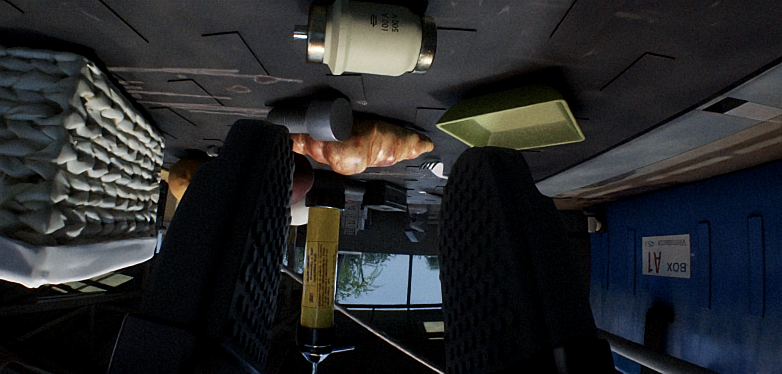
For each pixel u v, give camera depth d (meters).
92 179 0.193
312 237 0.482
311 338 0.442
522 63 0.169
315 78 0.209
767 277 0.247
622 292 0.573
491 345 0.052
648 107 0.195
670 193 0.464
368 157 0.266
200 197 0.051
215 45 0.169
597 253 0.693
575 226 0.843
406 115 0.263
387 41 0.121
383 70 0.131
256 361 0.056
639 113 0.207
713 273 0.343
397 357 4.668
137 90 0.232
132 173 0.265
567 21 0.127
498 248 0.056
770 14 0.081
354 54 0.123
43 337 3.978
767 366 0.215
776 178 0.249
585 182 0.470
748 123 0.182
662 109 0.194
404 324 6.712
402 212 8.409
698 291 0.368
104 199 0.210
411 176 0.508
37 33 0.143
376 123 0.263
